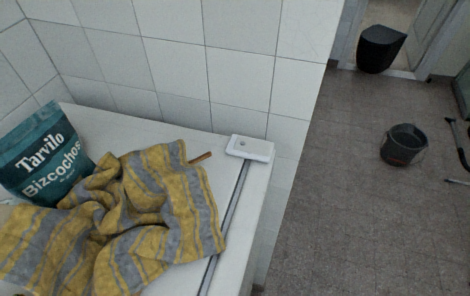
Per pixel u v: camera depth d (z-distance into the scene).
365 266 1.896
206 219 0.505
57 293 0.387
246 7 0.501
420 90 3.113
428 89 3.124
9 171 0.395
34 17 0.658
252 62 0.581
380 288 1.808
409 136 2.440
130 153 0.608
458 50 2.903
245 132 0.746
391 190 2.280
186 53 0.611
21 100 0.697
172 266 0.474
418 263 1.909
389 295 1.782
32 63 0.703
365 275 1.859
